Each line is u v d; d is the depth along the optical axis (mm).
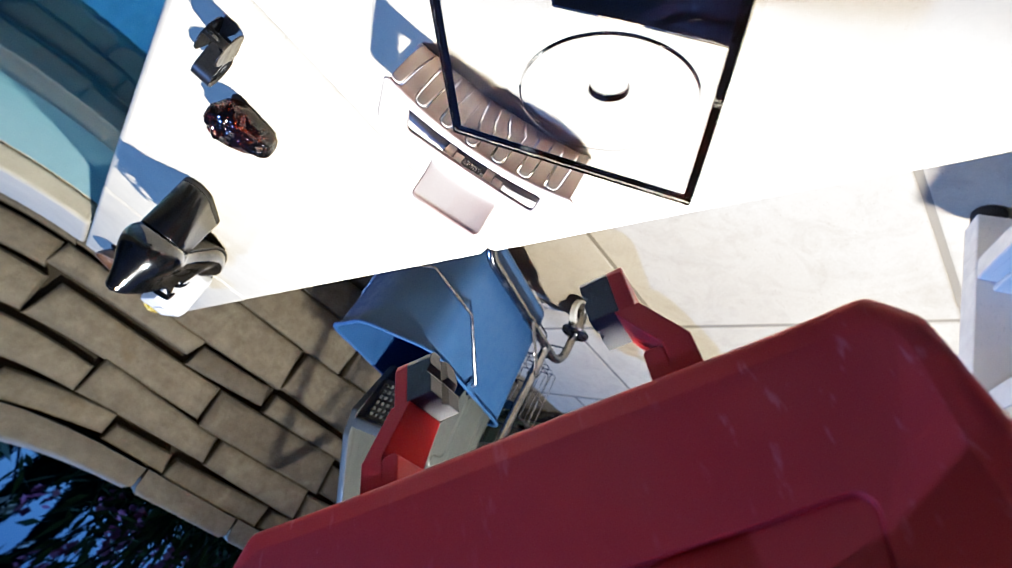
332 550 147
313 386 1946
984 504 87
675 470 118
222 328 1762
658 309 1294
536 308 1273
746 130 212
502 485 135
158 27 346
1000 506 86
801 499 103
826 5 163
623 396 134
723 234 1003
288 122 364
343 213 436
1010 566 83
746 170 227
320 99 327
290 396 1949
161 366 1643
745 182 232
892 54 165
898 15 156
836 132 195
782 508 104
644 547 112
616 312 160
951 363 102
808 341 120
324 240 498
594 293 168
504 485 135
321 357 1971
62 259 1488
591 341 1586
